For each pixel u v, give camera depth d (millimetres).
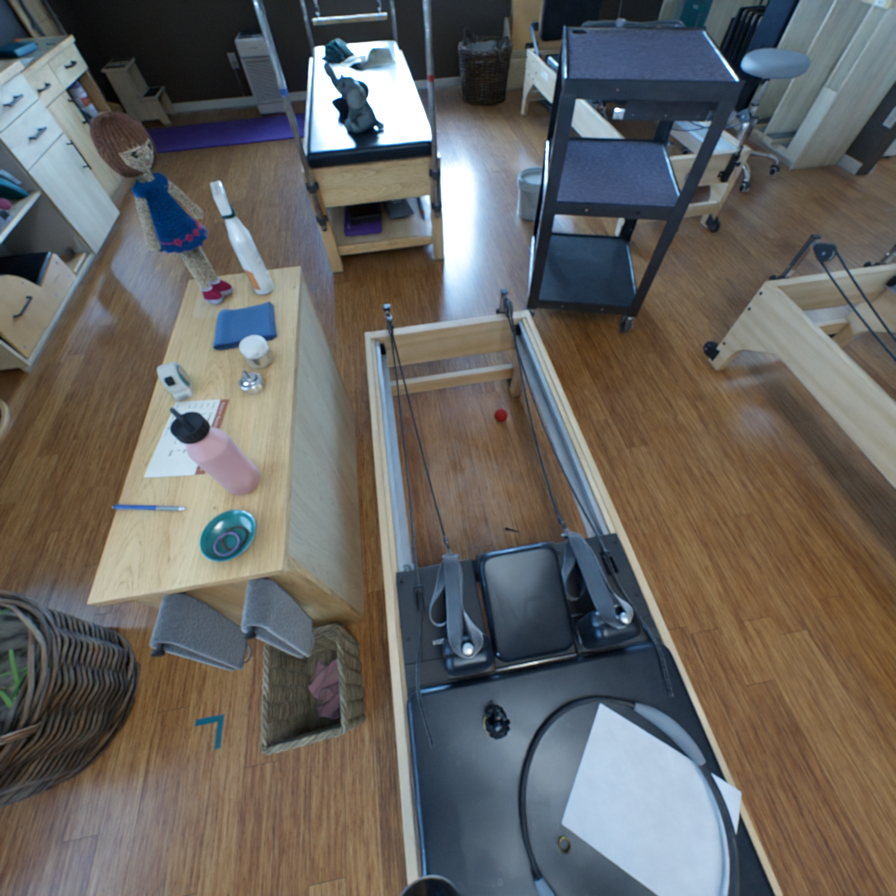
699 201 2891
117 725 1230
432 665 890
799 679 1263
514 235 2714
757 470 1676
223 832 1104
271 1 3667
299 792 1147
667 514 1580
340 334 2214
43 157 2341
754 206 2832
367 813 1118
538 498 1633
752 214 2775
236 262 2630
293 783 1158
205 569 704
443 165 3327
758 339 1715
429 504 1632
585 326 2194
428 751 785
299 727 1162
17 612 1047
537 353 1457
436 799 745
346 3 3756
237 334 1023
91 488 1719
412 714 820
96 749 1187
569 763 767
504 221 2816
